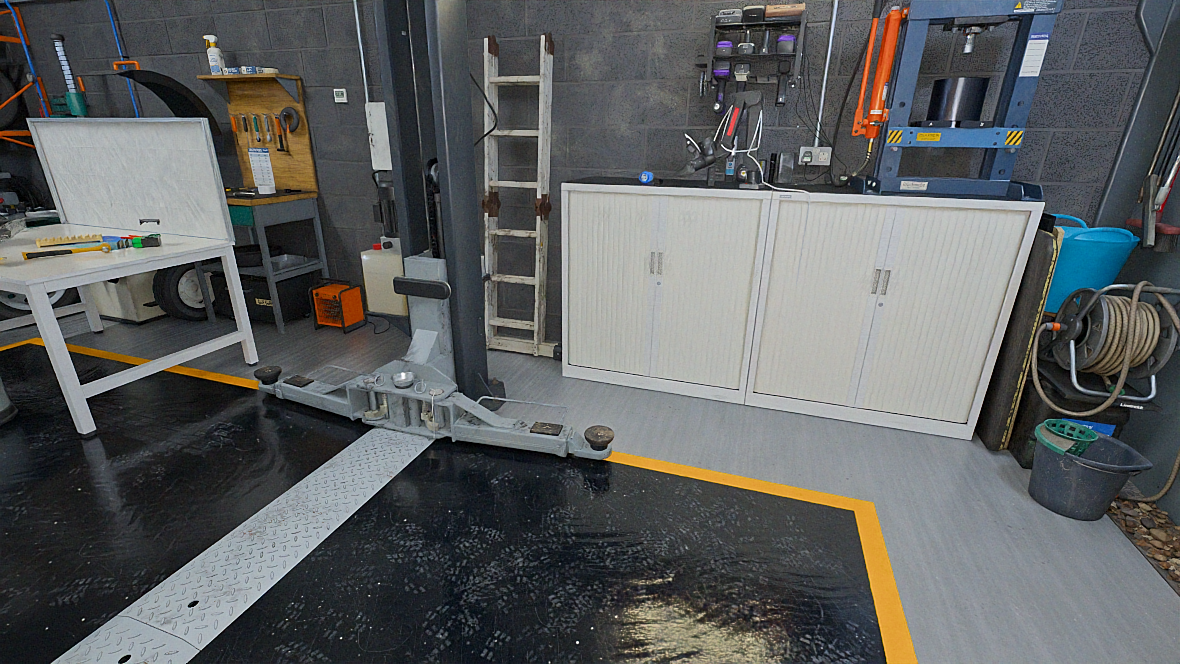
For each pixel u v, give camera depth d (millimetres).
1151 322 1908
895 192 2301
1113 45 2171
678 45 2685
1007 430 2215
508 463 2199
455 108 2226
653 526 1854
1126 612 1535
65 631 1444
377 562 1686
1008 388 2177
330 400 2494
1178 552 1745
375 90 3318
